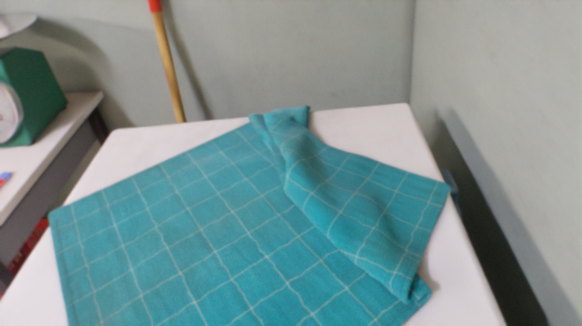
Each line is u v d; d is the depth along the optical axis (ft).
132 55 3.109
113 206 1.650
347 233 1.367
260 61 3.209
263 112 3.495
